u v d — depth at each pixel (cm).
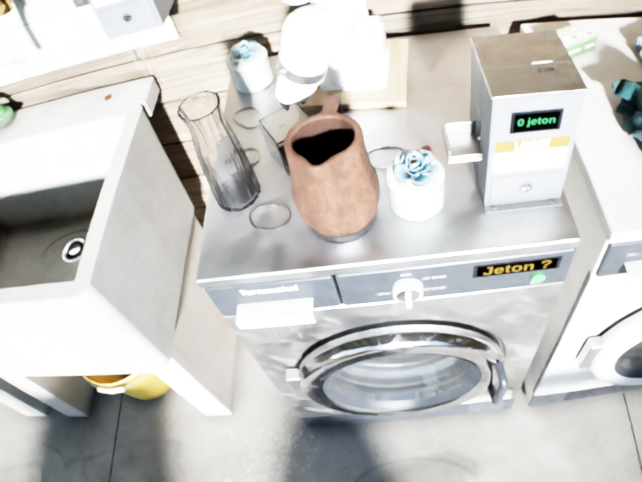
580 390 133.0
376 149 90.7
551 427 138.7
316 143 76.3
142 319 104.6
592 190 79.2
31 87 121.2
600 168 80.2
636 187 76.9
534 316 94.4
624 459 129.1
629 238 73.5
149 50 115.2
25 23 104.9
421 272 80.1
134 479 150.2
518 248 75.2
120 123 114.7
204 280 81.3
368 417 143.5
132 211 105.0
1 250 141.5
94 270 88.4
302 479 143.1
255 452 149.9
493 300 88.8
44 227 143.2
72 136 117.1
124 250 100.1
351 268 78.8
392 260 77.5
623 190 77.0
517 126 65.8
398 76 98.9
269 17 109.8
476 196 81.3
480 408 140.2
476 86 72.1
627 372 114.5
